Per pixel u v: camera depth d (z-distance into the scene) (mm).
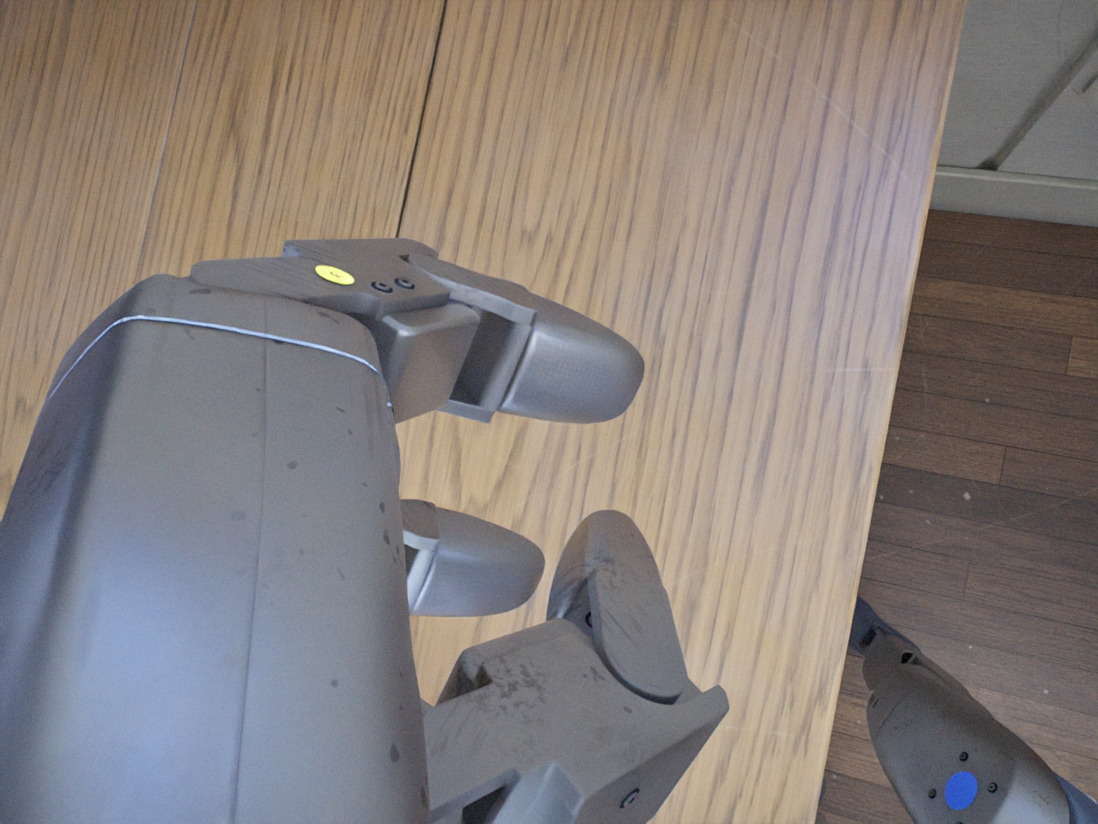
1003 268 1144
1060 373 1115
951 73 333
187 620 61
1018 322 1133
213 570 64
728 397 344
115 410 70
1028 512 1110
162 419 71
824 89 344
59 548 61
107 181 436
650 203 359
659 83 363
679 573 342
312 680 64
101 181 437
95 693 56
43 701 55
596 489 355
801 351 338
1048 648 1090
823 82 345
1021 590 1104
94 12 448
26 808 52
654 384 352
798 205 343
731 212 350
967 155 1005
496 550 178
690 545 342
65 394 78
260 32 419
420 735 71
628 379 161
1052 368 1118
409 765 67
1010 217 1143
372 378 94
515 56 382
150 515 64
